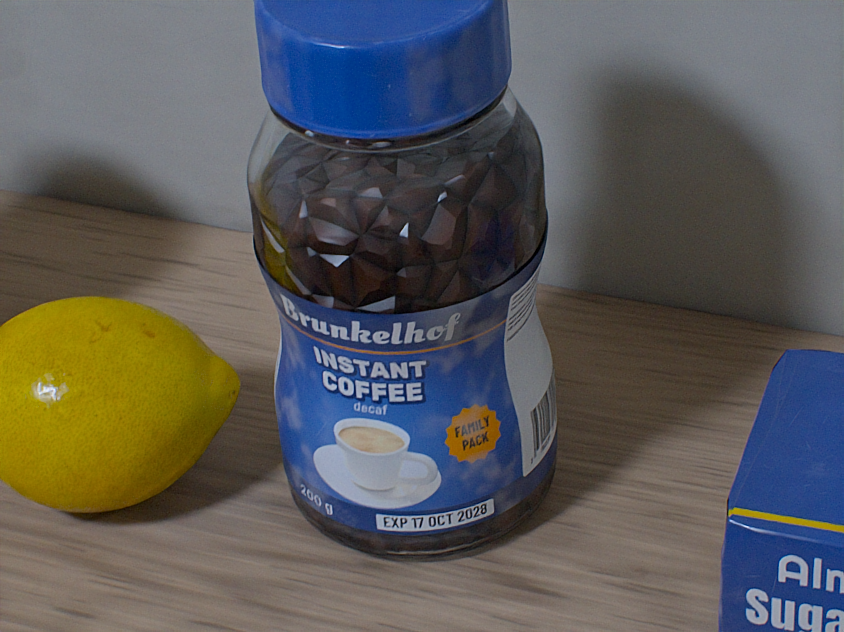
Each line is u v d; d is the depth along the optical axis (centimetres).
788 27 66.1
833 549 56.9
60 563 65.6
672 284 73.2
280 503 67.0
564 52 69.6
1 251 78.6
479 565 64.3
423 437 61.7
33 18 76.8
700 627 61.8
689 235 71.8
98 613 63.8
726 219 70.9
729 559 58.3
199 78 75.6
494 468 62.9
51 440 63.4
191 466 66.1
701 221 71.3
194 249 77.9
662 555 64.1
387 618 62.9
